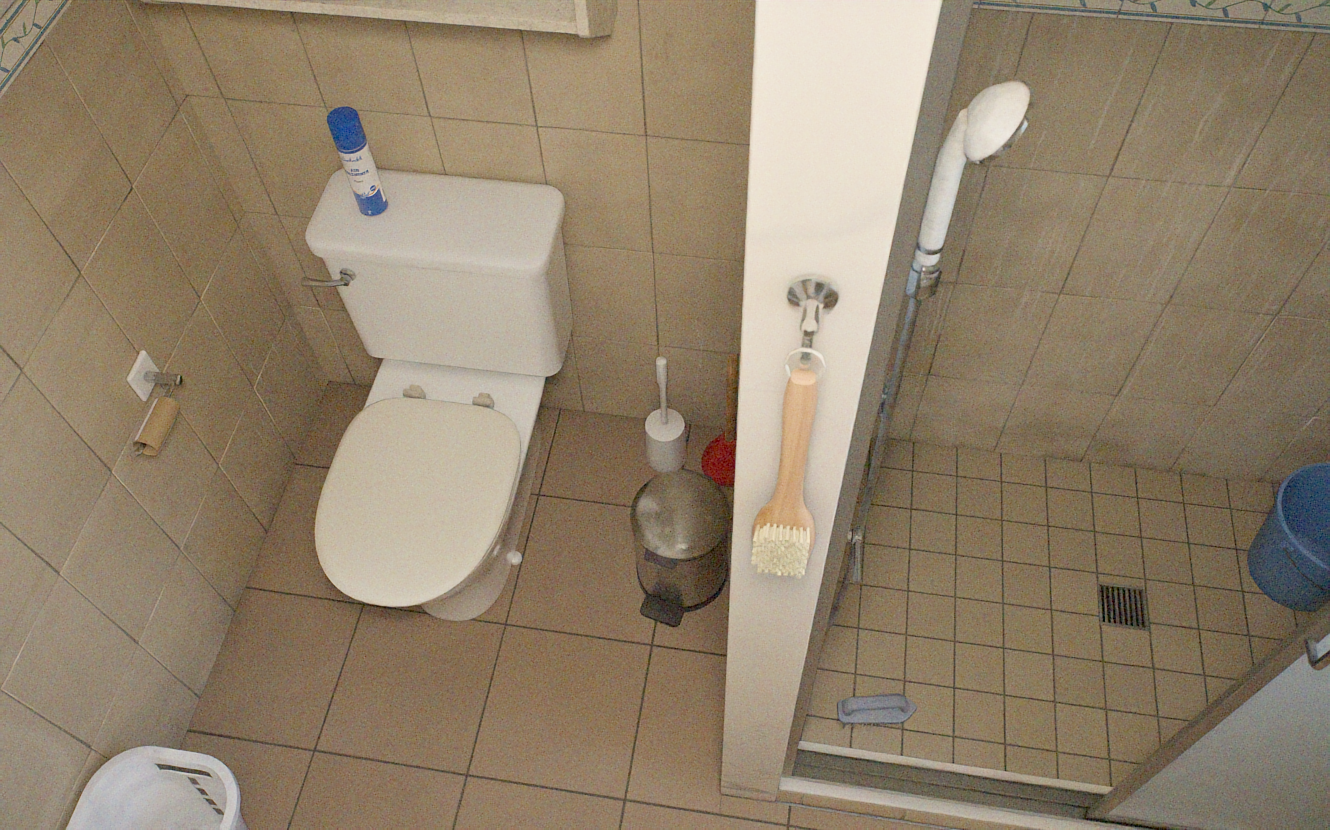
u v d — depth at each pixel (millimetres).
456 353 2227
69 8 1687
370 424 2165
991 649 2292
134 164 1890
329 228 2002
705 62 1774
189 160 2055
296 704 2308
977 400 2410
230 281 2251
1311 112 1671
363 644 2379
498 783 2204
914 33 667
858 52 684
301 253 2362
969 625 2323
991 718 2210
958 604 2351
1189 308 2065
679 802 2171
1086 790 2058
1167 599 2343
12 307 1637
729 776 2063
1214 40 1597
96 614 1928
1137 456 2488
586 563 2473
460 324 2138
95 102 1771
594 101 1879
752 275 874
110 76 1801
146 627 2090
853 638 2315
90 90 1756
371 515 2047
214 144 2122
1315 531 2390
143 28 1873
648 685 2309
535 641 2372
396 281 2053
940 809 2047
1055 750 2171
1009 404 2403
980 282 2097
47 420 1744
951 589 2371
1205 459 2456
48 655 1811
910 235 839
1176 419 2352
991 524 2457
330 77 1931
